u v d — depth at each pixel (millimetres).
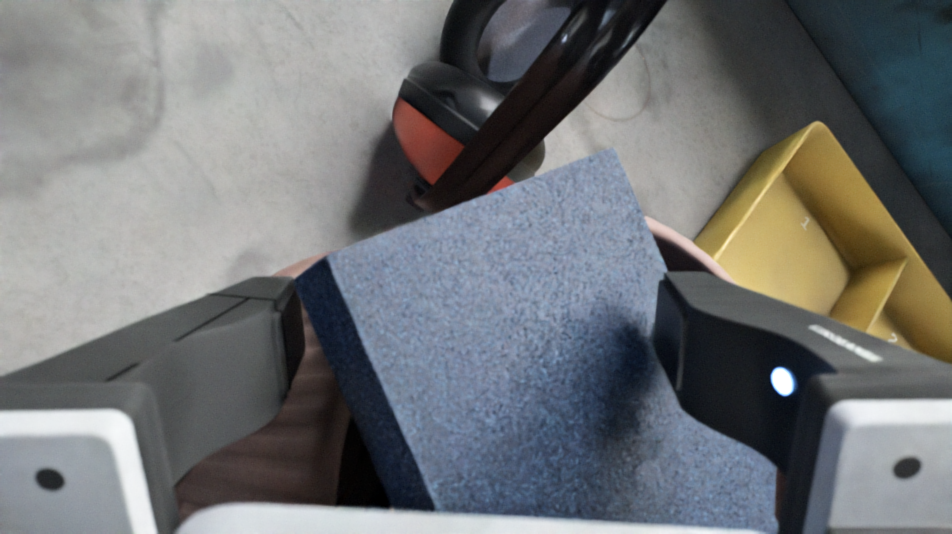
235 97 337
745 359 122
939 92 527
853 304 492
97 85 310
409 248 132
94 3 316
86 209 299
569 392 143
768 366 119
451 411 130
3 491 75
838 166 485
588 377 146
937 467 75
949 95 524
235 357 124
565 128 428
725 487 157
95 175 303
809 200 513
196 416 121
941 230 594
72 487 75
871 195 485
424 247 134
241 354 125
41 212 291
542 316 143
